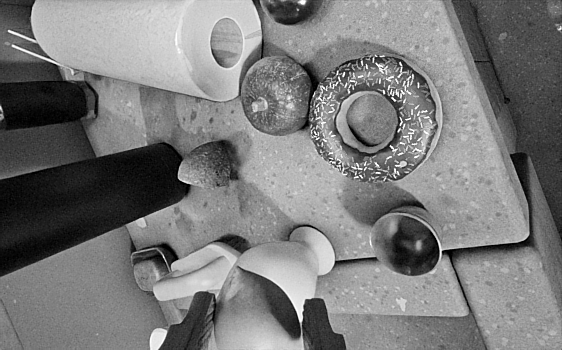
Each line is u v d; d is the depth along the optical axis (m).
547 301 0.235
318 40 0.282
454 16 0.253
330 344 0.143
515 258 0.238
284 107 0.267
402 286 0.299
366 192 0.295
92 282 0.556
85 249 0.562
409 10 0.235
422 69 0.240
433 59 0.234
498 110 0.545
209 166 0.349
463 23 0.513
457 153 0.242
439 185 0.255
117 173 0.373
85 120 0.594
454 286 0.272
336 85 0.252
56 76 0.605
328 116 0.263
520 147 0.867
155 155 0.420
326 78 0.257
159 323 0.619
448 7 0.241
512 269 0.240
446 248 0.268
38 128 0.560
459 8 0.533
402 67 0.222
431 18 0.228
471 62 0.252
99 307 0.554
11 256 0.294
